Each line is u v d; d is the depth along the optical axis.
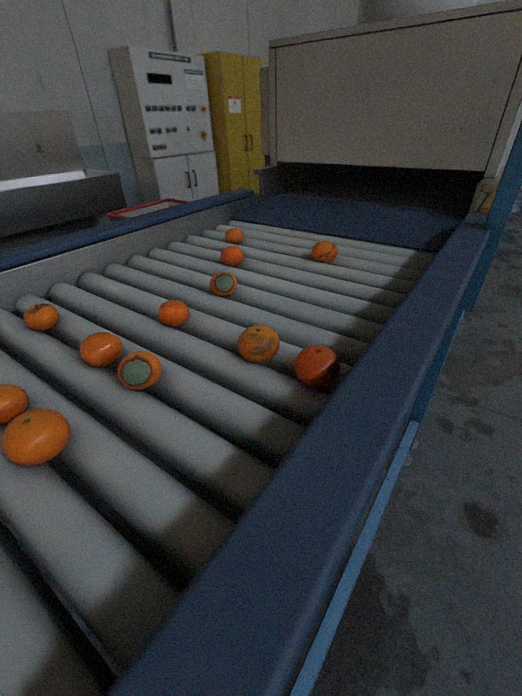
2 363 0.492
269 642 0.166
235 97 3.474
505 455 1.403
